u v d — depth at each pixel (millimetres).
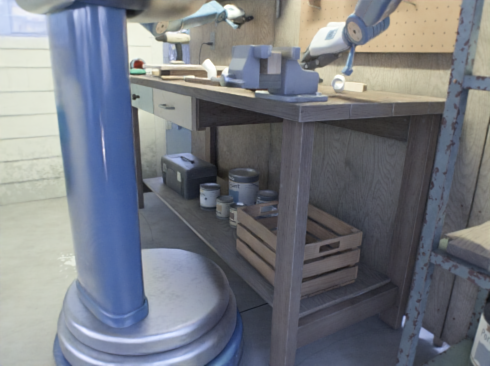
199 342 1063
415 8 1231
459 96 773
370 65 1459
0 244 2025
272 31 1976
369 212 1568
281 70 922
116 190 908
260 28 2067
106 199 905
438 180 842
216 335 1100
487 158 1124
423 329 1461
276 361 1214
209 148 2730
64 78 882
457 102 779
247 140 2355
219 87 1337
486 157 1126
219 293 1180
